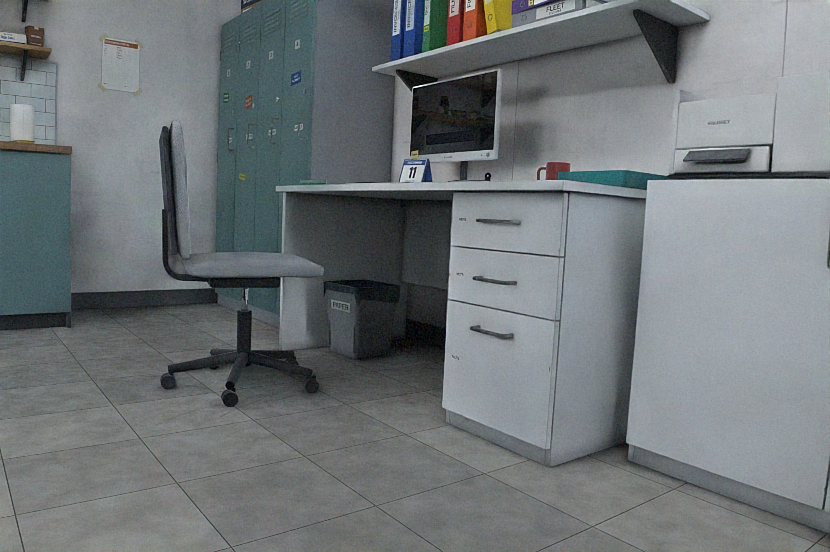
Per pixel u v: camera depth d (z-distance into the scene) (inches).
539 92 99.49
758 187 54.32
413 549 46.59
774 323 53.49
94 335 115.33
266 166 134.44
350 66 123.21
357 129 125.75
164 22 147.08
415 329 126.08
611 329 67.74
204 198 157.87
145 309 146.97
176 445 64.47
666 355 61.82
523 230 64.81
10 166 111.21
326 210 113.54
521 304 65.25
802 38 68.40
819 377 50.62
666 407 61.89
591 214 63.46
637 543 48.66
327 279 115.17
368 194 102.47
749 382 55.30
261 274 79.26
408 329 127.92
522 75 102.25
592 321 65.44
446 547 47.10
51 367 91.45
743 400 55.74
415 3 105.49
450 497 55.79
